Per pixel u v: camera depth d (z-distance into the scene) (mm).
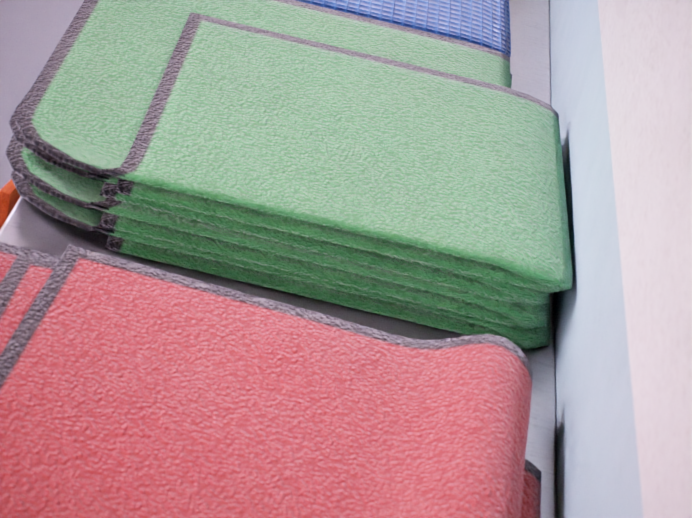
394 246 604
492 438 514
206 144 626
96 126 624
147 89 661
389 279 609
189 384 522
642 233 516
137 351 531
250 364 539
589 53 739
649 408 446
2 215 1352
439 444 514
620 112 615
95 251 613
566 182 711
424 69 736
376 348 562
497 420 524
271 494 484
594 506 486
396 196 625
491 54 778
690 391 406
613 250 559
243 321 558
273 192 605
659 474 417
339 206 607
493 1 879
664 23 569
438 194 634
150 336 539
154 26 716
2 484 460
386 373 551
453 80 732
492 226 621
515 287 610
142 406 507
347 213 604
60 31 2113
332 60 721
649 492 423
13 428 482
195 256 620
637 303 497
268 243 611
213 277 616
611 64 666
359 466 506
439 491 492
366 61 729
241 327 554
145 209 611
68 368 513
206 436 501
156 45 699
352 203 612
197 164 611
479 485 492
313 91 689
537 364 615
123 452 486
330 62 719
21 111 621
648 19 604
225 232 610
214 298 566
